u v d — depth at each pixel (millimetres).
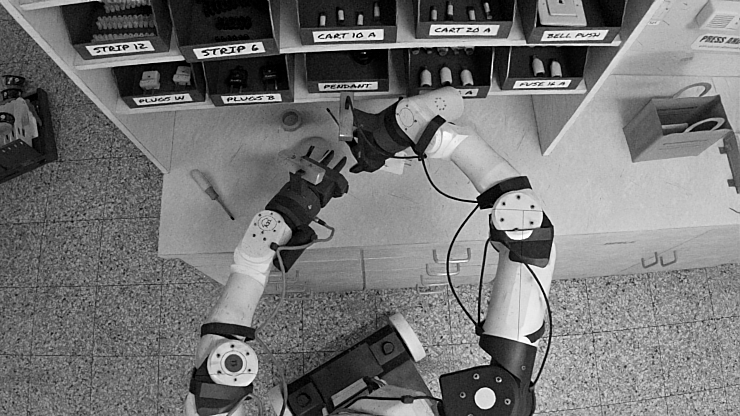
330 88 1020
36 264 2168
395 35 849
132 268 2168
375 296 2139
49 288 2136
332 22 879
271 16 795
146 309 2115
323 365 1877
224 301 856
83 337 2074
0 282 2140
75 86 2446
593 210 1311
